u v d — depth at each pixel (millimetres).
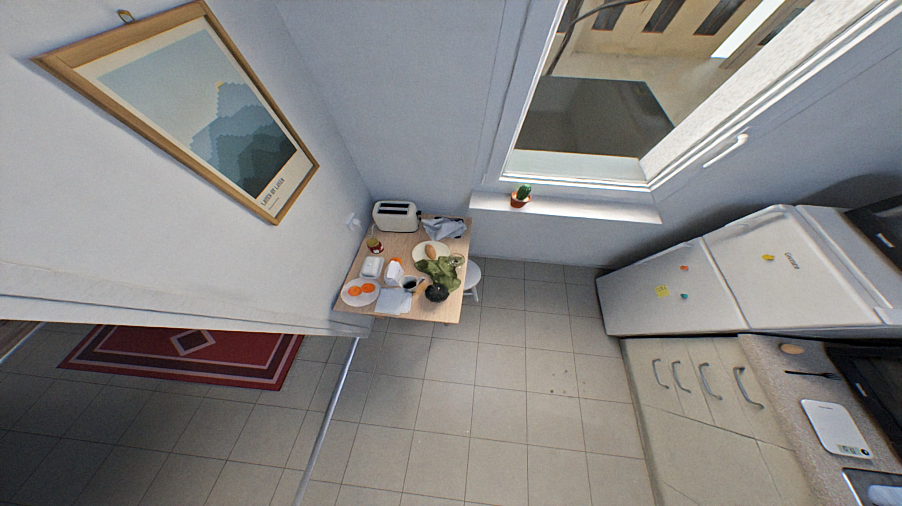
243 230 602
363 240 1325
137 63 368
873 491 799
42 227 313
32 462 1323
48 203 314
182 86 427
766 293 875
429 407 1487
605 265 2002
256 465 1329
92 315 365
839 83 622
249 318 650
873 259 745
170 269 461
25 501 1240
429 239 1335
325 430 1416
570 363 1635
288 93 671
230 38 483
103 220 365
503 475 1319
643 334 1430
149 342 1668
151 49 380
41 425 1413
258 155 601
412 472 1321
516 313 1822
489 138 902
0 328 1712
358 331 1488
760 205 1099
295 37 652
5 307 293
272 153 642
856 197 991
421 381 1564
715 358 1050
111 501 1244
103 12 333
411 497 1267
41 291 313
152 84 388
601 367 1624
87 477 1293
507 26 583
